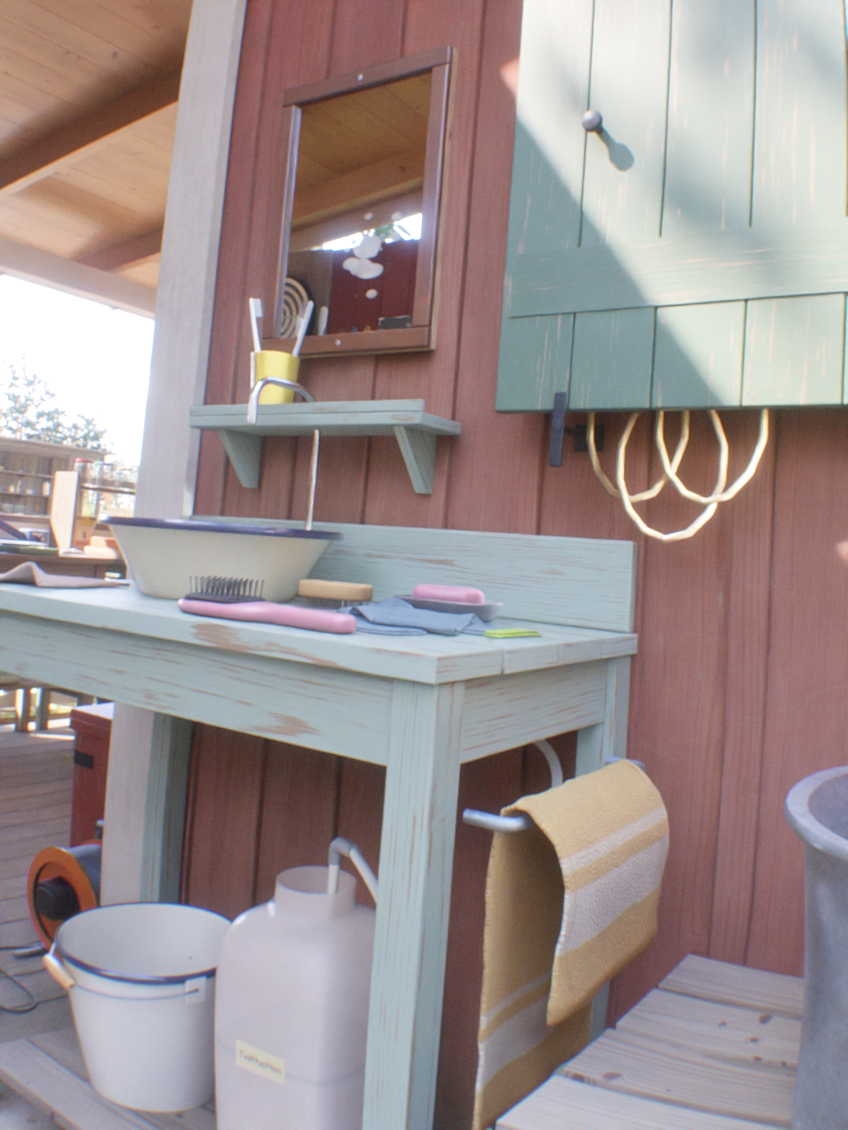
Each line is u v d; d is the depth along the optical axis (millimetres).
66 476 3816
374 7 1459
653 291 1044
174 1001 1083
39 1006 1479
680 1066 737
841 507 996
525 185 1149
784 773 994
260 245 1533
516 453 1208
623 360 1054
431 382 1296
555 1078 716
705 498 1077
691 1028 814
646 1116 649
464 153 1313
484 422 1255
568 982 734
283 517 1418
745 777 1005
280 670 833
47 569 3326
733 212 1010
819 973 585
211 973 1109
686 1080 710
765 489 1030
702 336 1011
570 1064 742
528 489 1191
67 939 1184
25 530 3626
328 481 1393
